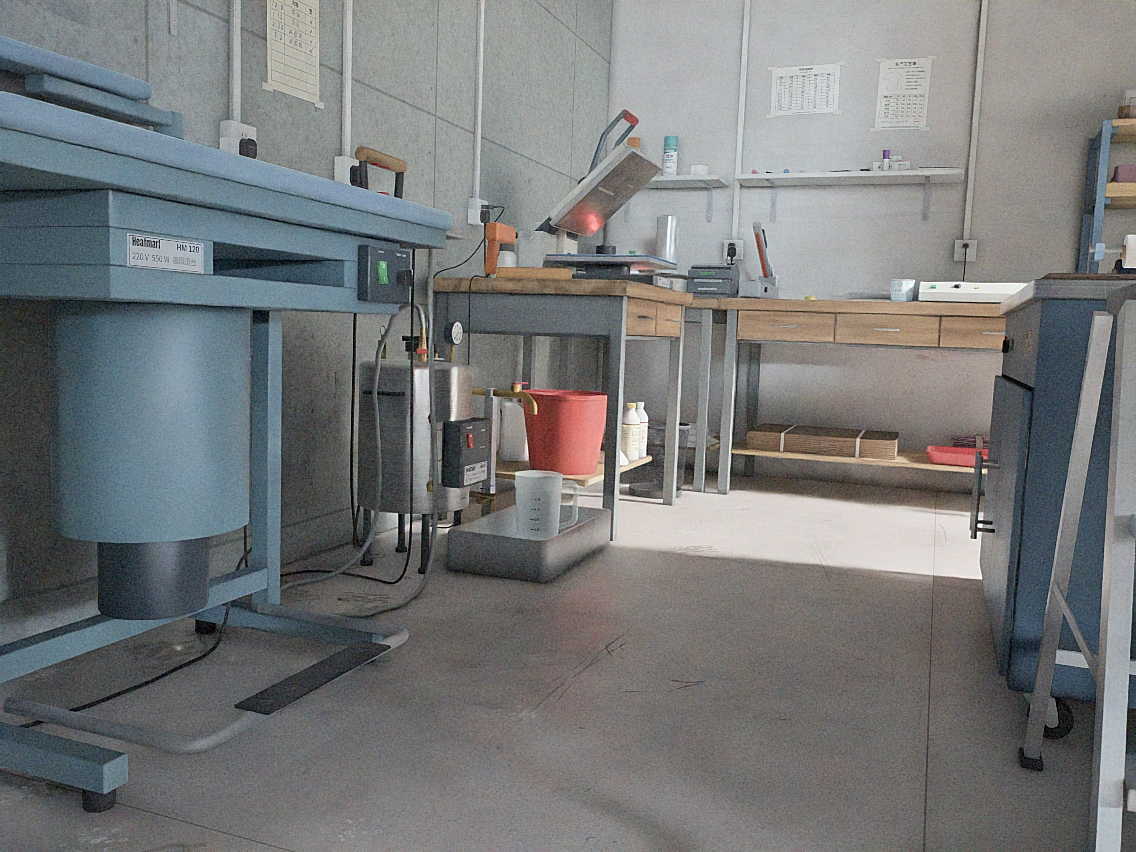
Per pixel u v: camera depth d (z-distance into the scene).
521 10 3.656
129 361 1.415
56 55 1.641
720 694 1.731
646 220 4.620
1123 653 0.938
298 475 2.576
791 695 1.740
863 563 2.803
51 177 1.068
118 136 1.084
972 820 1.306
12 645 1.385
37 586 1.842
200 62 2.137
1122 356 1.016
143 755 1.405
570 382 4.430
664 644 2.000
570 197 3.312
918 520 3.523
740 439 4.541
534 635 2.026
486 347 3.585
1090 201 3.894
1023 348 1.760
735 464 4.560
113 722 1.289
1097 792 0.920
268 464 1.853
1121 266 3.623
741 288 3.841
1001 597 1.626
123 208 1.160
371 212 1.589
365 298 1.627
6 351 1.745
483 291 3.026
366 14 2.715
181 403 1.451
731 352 3.871
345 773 1.373
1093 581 1.499
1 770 1.343
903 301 3.695
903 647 2.040
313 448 2.630
